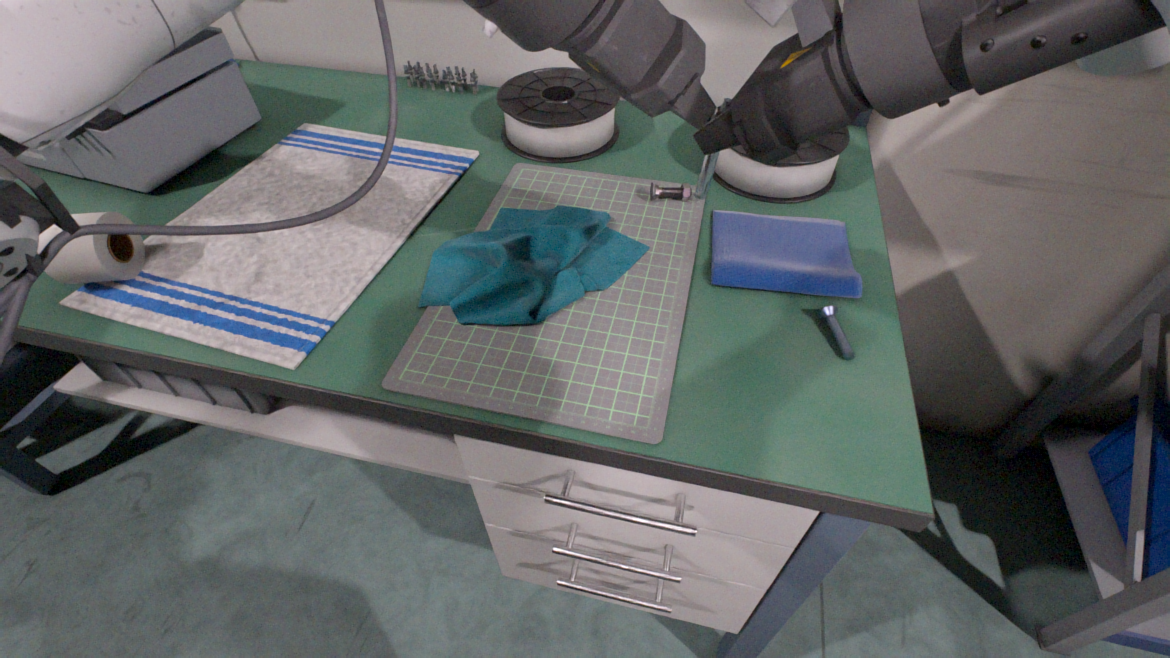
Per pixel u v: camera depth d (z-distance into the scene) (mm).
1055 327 1222
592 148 905
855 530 610
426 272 721
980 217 1082
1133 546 1030
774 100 379
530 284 665
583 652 1184
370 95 1054
